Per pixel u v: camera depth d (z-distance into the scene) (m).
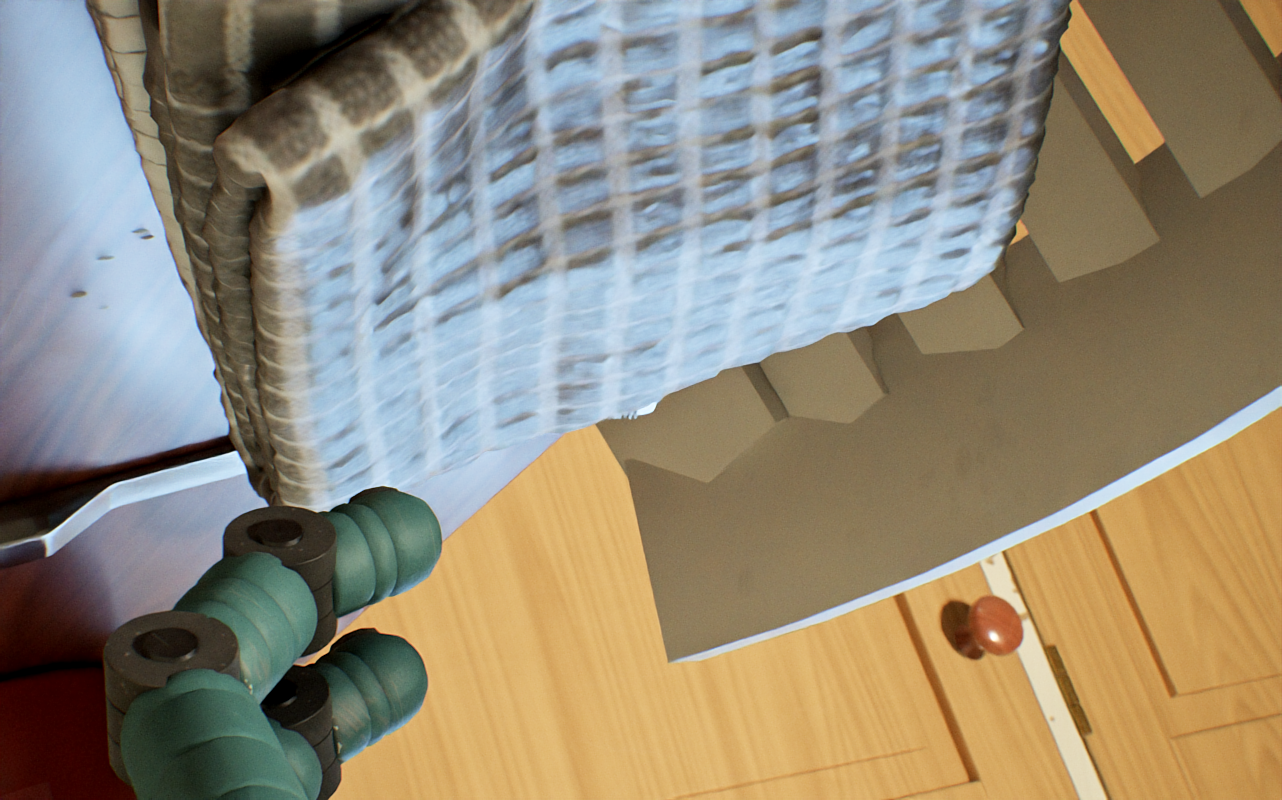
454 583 1.221
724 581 0.762
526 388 0.488
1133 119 1.679
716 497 0.764
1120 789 1.388
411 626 1.197
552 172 0.418
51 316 0.549
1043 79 0.448
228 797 0.255
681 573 0.772
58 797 0.725
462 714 1.189
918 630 1.365
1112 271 0.671
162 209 0.465
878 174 0.452
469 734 1.186
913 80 0.431
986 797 1.335
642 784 1.225
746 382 0.747
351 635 0.314
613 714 1.235
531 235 0.429
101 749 0.738
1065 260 0.680
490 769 1.183
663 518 0.777
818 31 0.407
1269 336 0.637
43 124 0.478
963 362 0.706
